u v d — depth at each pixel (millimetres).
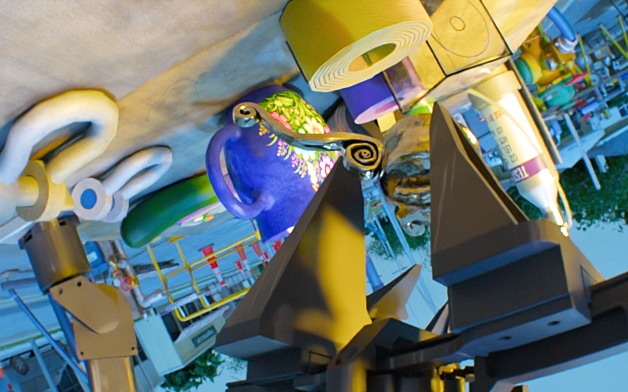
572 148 18121
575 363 101
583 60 6251
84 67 251
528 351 112
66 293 406
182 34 275
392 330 133
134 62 277
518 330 97
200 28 279
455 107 1114
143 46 265
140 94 324
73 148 313
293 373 153
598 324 101
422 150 168
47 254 419
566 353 104
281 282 157
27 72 221
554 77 2648
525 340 103
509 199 145
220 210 744
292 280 160
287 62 400
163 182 575
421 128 176
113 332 425
